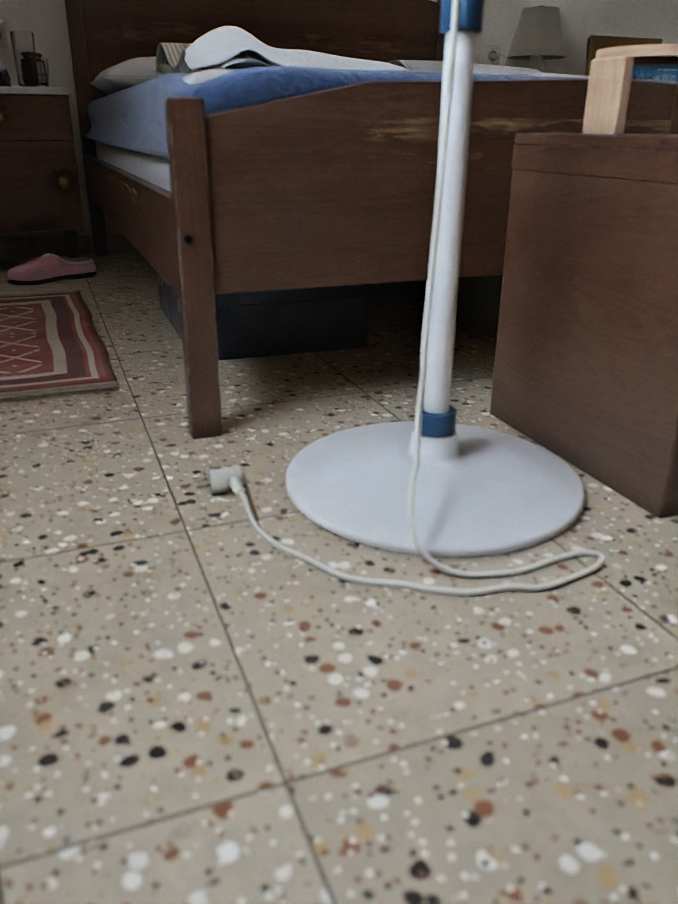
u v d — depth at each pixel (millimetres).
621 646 700
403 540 849
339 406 1296
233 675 659
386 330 1785
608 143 921
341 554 847
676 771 564
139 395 1342
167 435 1169
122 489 994
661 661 680
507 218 1211
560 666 673
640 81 1205
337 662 676
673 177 835
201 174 1011
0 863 489
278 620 733
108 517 923
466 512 887
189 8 2588
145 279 2357
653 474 926
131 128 1591
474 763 569
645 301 899
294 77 1050
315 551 852
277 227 1083
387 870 487
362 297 1599
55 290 2190
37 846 501
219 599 765
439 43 2930
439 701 631
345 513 900
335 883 478
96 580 795
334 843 505
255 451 1114
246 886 476
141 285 2268
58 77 2565
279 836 510
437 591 773
